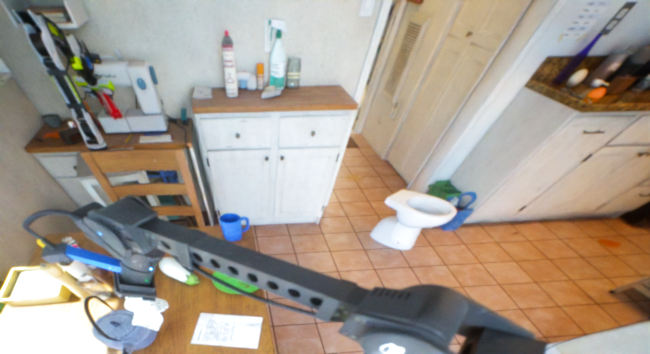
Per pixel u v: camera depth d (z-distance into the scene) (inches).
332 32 47.74
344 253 75.46
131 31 45.50
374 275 70.59
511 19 56.04
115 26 44.77
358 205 89.17
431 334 6.37
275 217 77.08
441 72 75.32
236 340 26.51
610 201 76.41
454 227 80.33
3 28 43.92
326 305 8.24
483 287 68.41
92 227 10.80
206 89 52.52
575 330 61.01
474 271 71.70
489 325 7.67
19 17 30.56
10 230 45.13
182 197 73.60
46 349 25.81
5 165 45.81
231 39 43.15
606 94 51.72
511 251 76.44
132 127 53.19
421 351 6.74
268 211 75.09
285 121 51.54
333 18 46.03
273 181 65.39
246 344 26.26
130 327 23.47
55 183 58.15
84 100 54.56
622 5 47.50
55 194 57.69
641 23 50.12
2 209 44.11
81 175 43.51
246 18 45.15
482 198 71.87
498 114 64.38
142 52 48.21
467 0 64.81
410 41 82.53
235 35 47.06
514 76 56.85
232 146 55.48
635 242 79.13
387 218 73.09
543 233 81.27
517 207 75.19
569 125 52.65
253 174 62.67
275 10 44.53
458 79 70.26
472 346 8.17
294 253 75.43
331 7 44.73
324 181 66.14
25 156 50.57
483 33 62.03
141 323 23.58
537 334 60.32
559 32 50.40
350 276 70.32
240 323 27.69
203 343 26.29
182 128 56.01
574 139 55.98
